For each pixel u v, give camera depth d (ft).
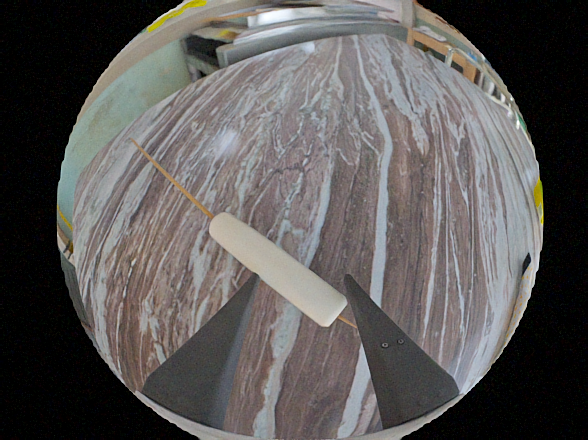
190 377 0.179
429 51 4.080
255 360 0.433
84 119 1.468
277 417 0.355
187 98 0.958
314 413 0.361
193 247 0.570
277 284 0.455
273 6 1.920
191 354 0.218
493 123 0.873
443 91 0.974
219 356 0.226
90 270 0.523
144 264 0.545
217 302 0.500
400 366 0.211
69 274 1.374
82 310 1.236
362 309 0.352
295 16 1.448
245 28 1.363
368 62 1.094
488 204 0.604
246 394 0.388
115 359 0.372
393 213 0.601
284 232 0.585
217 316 0.310
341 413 0.356
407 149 0.720
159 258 0.555
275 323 0.476
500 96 2.524
